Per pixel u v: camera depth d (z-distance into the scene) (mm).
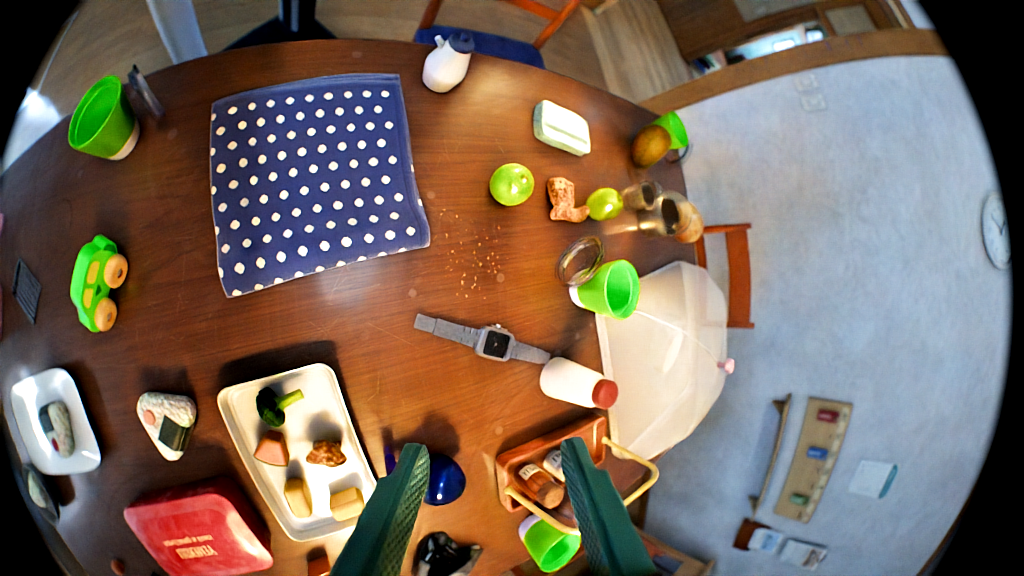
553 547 405
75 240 103
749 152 1043
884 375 566
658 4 2304
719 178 1226
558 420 456
